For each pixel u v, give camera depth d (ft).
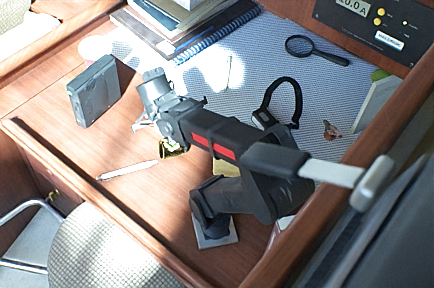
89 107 3.581
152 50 4.226
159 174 3.503
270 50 4.369
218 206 2.725
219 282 3.036
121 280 3.576
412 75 1.097
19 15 4.339
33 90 3.934
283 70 4.220
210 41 4.350
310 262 1.028
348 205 1.067
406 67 3.069
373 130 0.990
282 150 0.529
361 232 0.435
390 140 0.991
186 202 3.373
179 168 3.544
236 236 3.202
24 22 4.282
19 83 3.972
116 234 3.791
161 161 3.574
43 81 4.000
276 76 4.170
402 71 3.108
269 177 2.165
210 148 2.393
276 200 2.080
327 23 3.245
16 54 3.873
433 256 0.328
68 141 3.641
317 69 4.249
